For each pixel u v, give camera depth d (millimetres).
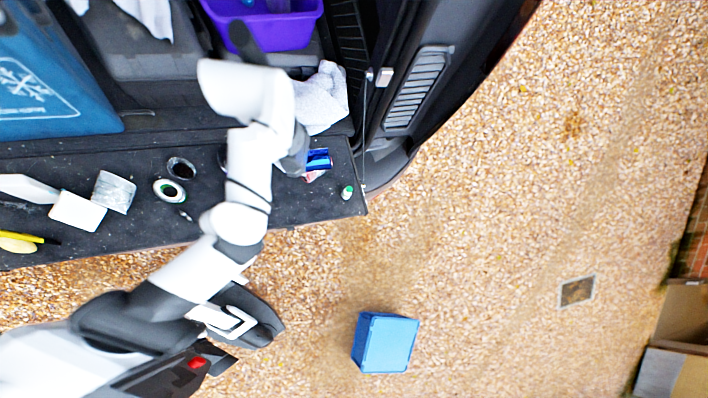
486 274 1995
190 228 628
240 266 399
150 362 409
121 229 587
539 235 2024
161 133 547
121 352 367
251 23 439
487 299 2101
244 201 359
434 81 544
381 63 466
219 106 331
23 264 559
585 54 1581
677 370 3057
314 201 694
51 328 335
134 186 546
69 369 328
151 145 551
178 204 603
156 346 358
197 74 467
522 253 2027
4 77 370
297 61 536
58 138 507
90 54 476
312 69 551
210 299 1264
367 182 801
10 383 316
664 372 3186
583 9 1464
